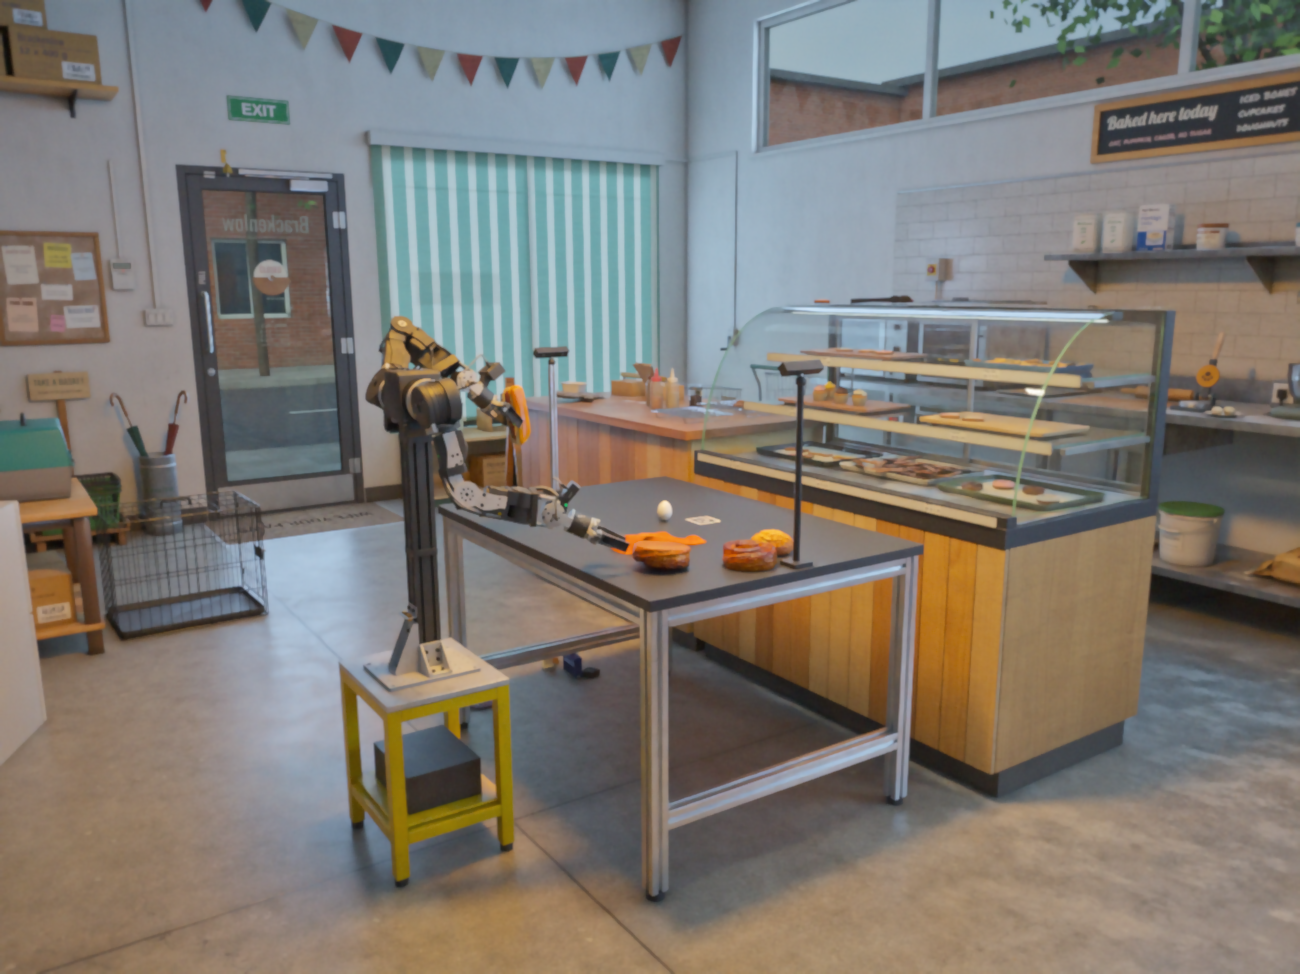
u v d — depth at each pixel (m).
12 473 4.008
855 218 6.534
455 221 6.943
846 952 2.231
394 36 6.537
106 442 5.993
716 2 7.415
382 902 2.421
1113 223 4.911
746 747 3.223
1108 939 2.271
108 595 4.411
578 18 7.228
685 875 2.526
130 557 5.541
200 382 6.227
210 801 2.902
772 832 2.722
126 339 5.964
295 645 4.164
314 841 2.690
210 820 2.799
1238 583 4.160
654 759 2.339
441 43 6.713
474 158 6.947
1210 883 2.480
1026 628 2.823
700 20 7.590
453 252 6.970
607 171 7.535
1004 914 2.363
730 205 7.550
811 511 3.331
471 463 7.179
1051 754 3.016
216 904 2.417
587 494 3.397
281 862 2.592
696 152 7.813
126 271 5.884
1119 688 3.151
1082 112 5.168
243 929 2.322
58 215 5.675
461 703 2.491
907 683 2.794
